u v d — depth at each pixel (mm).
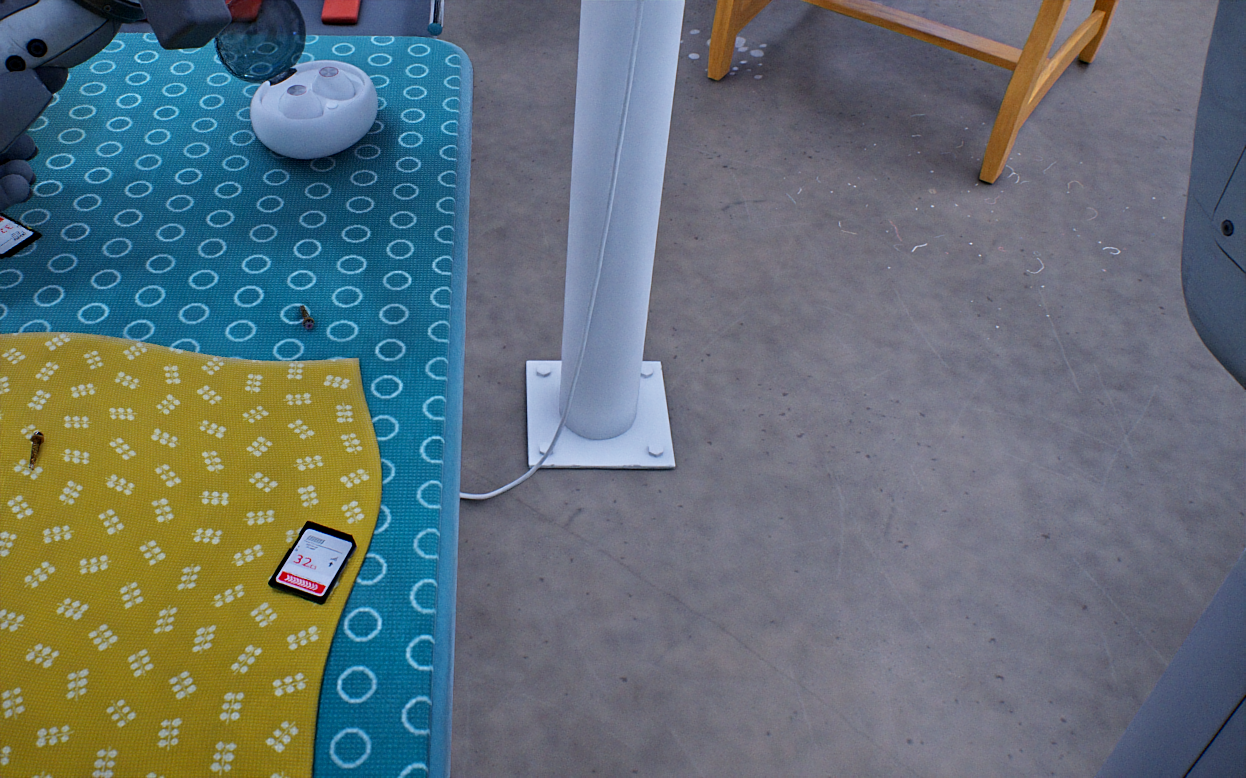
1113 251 2039
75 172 673
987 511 1638
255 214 648
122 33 782
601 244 1354
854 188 2160
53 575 479
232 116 715
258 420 539
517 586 1540
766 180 2176
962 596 1539
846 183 2171
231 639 459
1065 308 1934
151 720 435
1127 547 1597
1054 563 1578
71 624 463
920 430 1742
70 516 500
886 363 1840
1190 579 1562
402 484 514
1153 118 2330
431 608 470
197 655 454
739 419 1752
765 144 2258
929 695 1439
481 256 2014
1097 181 2181
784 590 1542
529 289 1954
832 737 1399
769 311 1922
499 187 2154
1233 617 464
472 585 1541
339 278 610
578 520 1617
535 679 1447
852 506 1640
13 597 472
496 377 1809
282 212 649
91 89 734
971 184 2171
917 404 1779
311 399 548
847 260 2015
